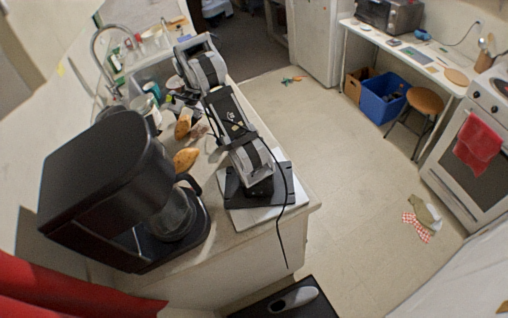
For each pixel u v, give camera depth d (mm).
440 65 1208
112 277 485
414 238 1317
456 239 1254
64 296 265
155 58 1196
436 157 1302
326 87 2293
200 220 538
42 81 127
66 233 277
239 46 3046
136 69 1147
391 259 1263
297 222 607
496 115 815
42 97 479
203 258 519
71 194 273
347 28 1601
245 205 570
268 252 690
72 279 298
